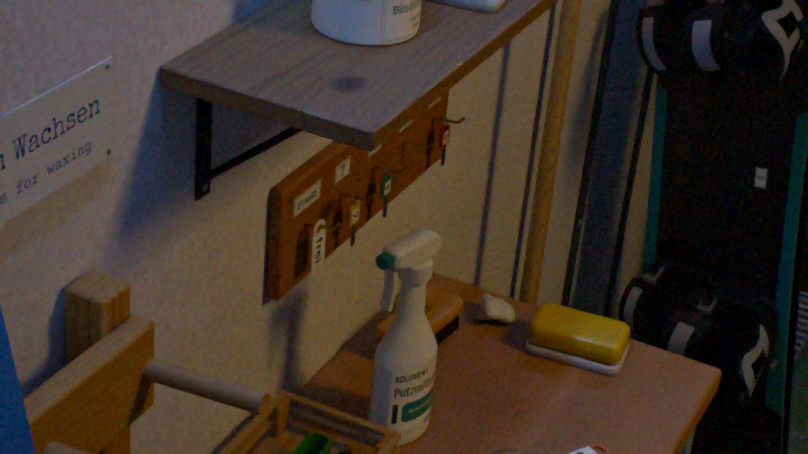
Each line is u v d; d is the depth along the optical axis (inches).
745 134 97.78
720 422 108.05
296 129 54.50
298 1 58.64
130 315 56.16
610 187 113.32
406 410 67.91
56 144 48.50
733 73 91.39
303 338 70.93
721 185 100.08
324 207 66.88
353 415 70.60
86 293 51.13
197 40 54.59
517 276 98.79
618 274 124.00
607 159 110.15
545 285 105.42
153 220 55.59
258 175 61.94
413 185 77.60
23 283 49.49
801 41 89.85
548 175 84.84
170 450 62.28
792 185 97.66
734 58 95.45
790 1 89.64
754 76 95.90
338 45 55.43
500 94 85.31
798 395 133.22
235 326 64.19
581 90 99.14
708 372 75.85
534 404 72.43
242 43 54.90
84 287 51.43
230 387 51.18
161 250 56.76
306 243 66.32
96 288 51.44
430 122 75.12
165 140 54.67
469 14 58.88
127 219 53.98
